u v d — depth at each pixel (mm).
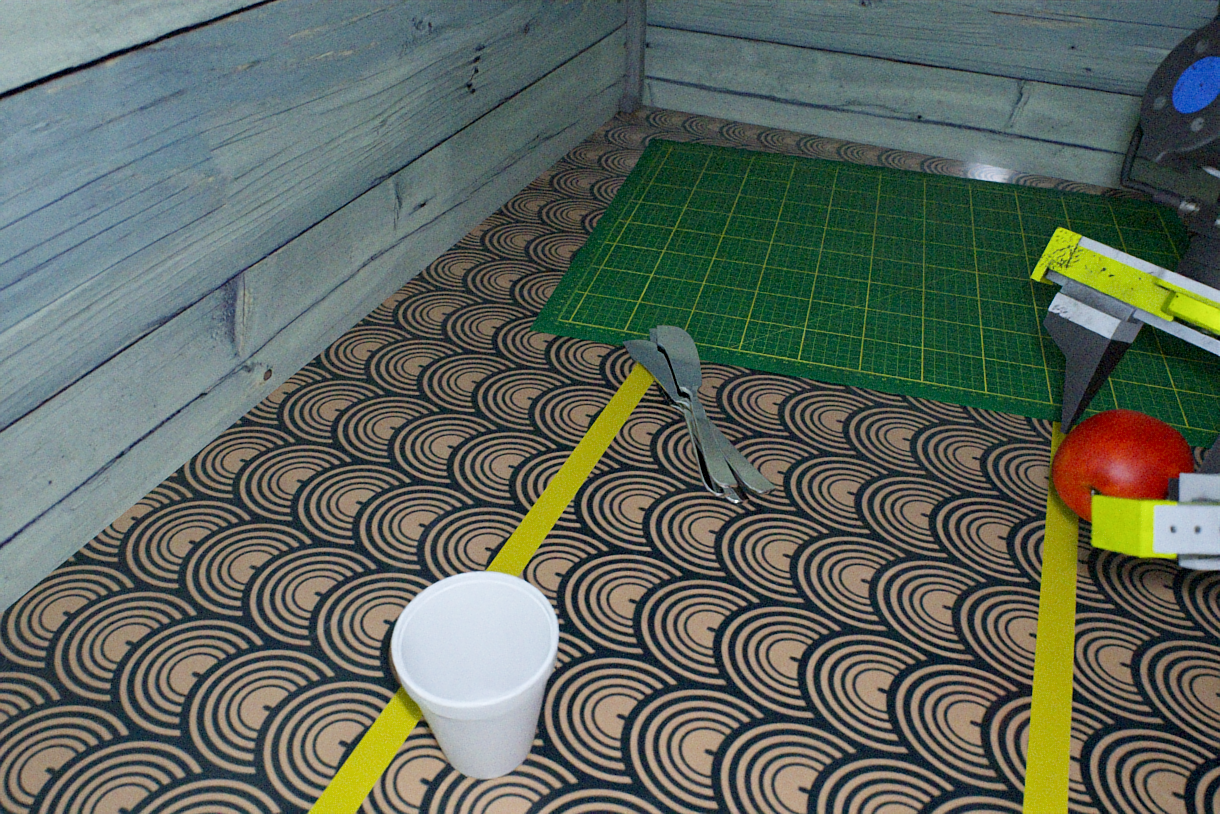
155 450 614
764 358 752
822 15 1064
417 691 397
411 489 625
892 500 625
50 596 546
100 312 544
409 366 739
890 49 1055
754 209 971
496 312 806
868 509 618
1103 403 712
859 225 946
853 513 614
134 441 595
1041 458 663
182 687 498
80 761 462
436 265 870
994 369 746
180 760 464
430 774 461
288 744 472
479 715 398
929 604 553
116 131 521
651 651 523
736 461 630
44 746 468
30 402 517
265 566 568
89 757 464
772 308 814
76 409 547
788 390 722
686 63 1165
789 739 480
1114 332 485
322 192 701
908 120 1092
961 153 1088
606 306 812
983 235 934
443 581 446
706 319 798
